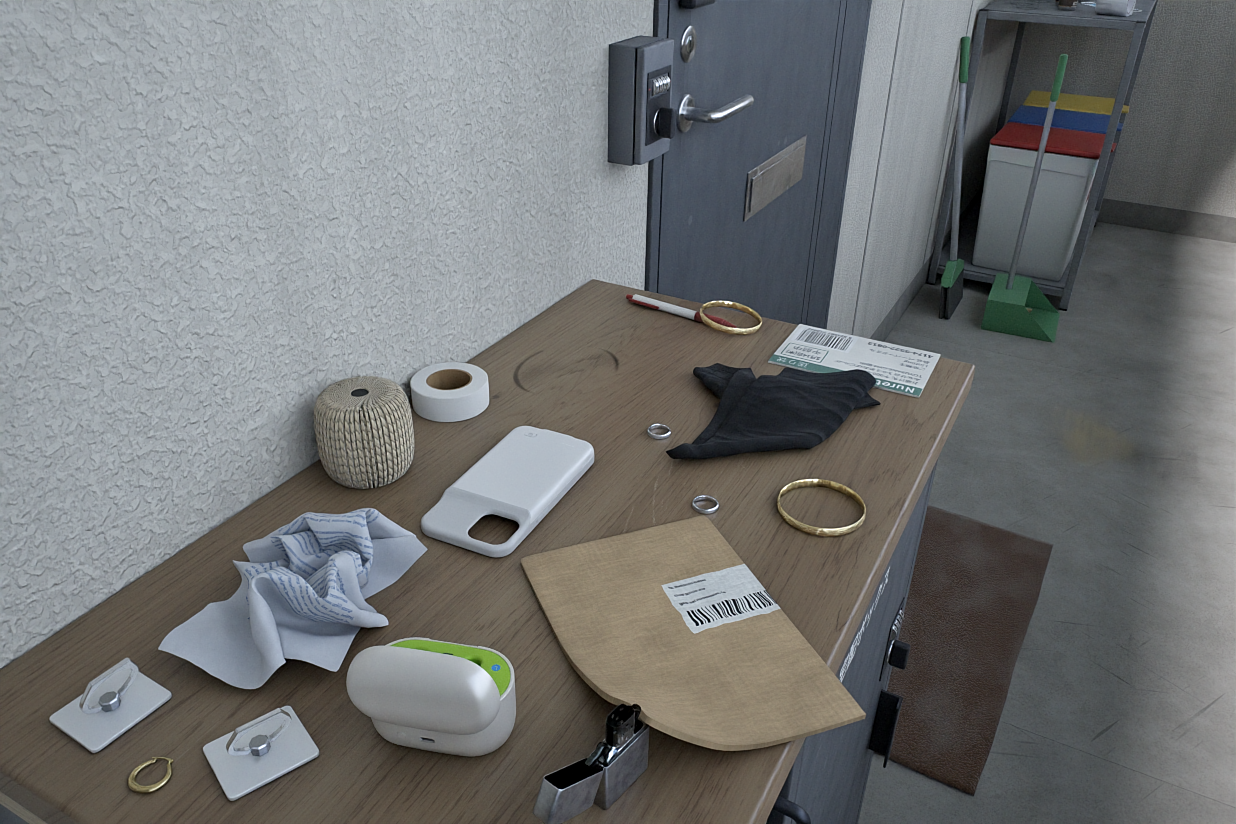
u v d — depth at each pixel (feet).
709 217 4.638
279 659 1.847
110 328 1.964
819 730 1.808
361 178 2.497
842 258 7.304
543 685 1.908
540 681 1.917
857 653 2.737
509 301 3.283
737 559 2.238
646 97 3.478
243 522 2.359
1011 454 7.886
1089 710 5.510
